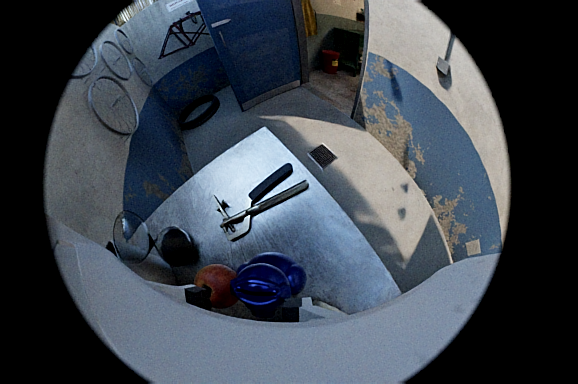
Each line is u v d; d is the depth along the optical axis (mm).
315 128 1367
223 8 411
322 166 1195
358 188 1079
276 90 1592
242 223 233
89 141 152
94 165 190
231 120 1604
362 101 1073
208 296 70
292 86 1647
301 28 926
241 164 277
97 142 209
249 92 1434
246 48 946
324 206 224
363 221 976
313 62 1745
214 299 132
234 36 768
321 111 1456
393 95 723
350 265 182
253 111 1605
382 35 350
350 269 179
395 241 854
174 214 259
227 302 136
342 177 1136
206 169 287
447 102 272
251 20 658
